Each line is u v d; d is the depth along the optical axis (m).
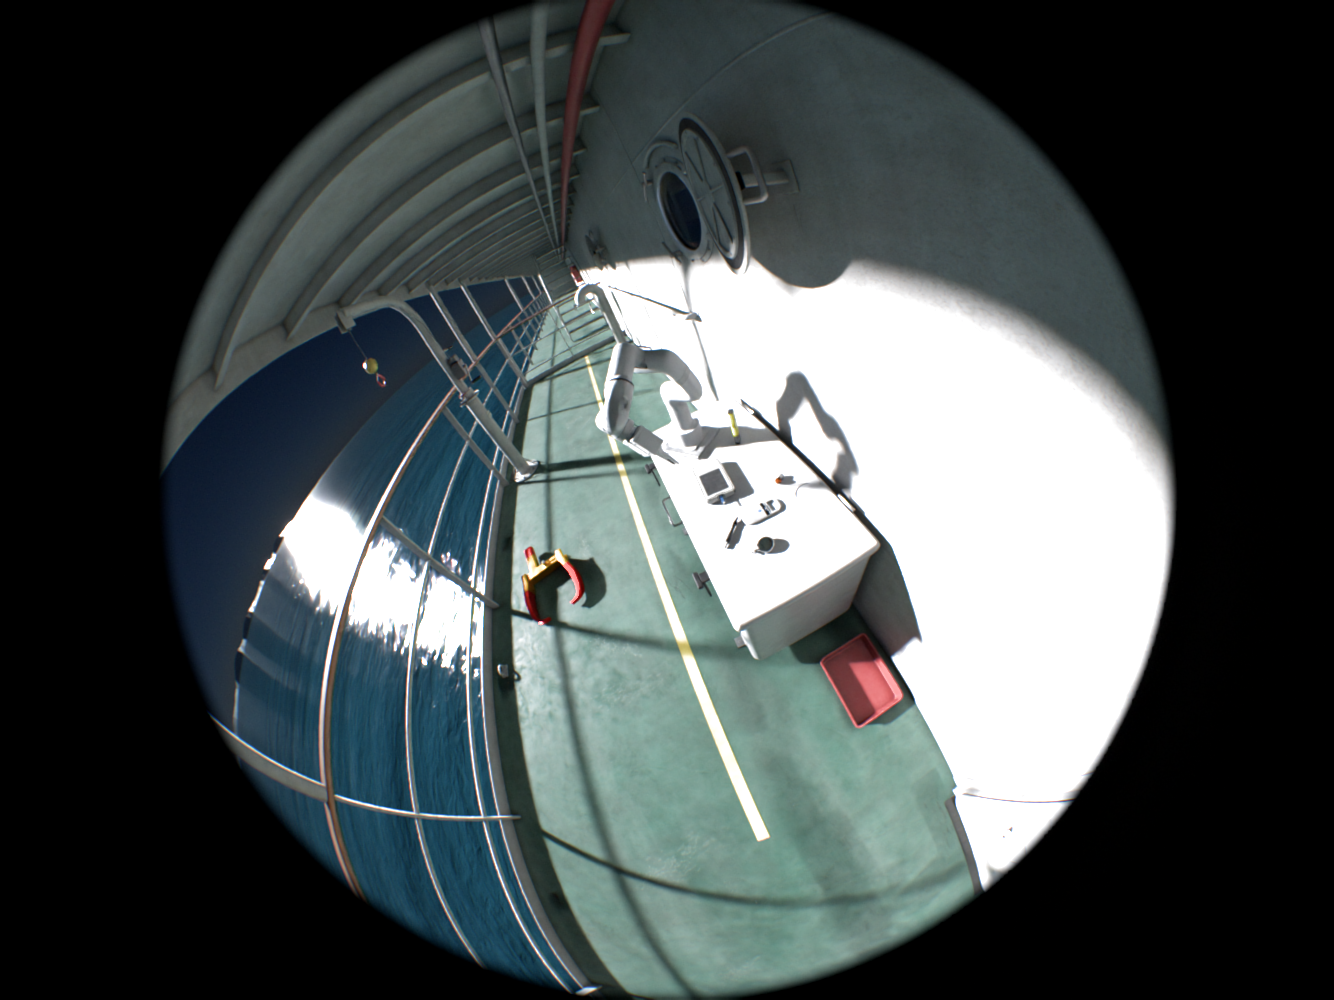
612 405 0.871
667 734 1.100
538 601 1.821
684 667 1.296
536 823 0.853
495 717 1.332
